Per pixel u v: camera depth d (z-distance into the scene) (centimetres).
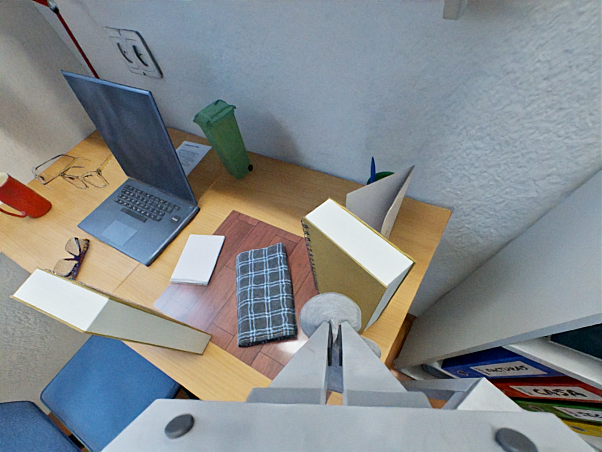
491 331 39.7
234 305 46.8
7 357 87.1
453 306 65.0
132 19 50.1
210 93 56.7
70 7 55.5
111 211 60.0
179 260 52.1
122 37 54.3
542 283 32.9
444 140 40.3
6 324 82.8
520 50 28.0
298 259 49.4
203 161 66.3
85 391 71.3
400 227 49.8
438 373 83.4
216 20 42.0
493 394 35.8
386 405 6.4
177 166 49.4
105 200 62.1
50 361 100.3
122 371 73.2
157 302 49.1
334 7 32.9
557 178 37.0
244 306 42.5
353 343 10.5
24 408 67.1
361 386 7.5
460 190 46.4
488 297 47.0
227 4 39.0
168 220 56.4
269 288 43.9
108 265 54.8
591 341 34.3
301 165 62.2
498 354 44.3
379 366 8.6
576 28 24.9
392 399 6.6
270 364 41.3
